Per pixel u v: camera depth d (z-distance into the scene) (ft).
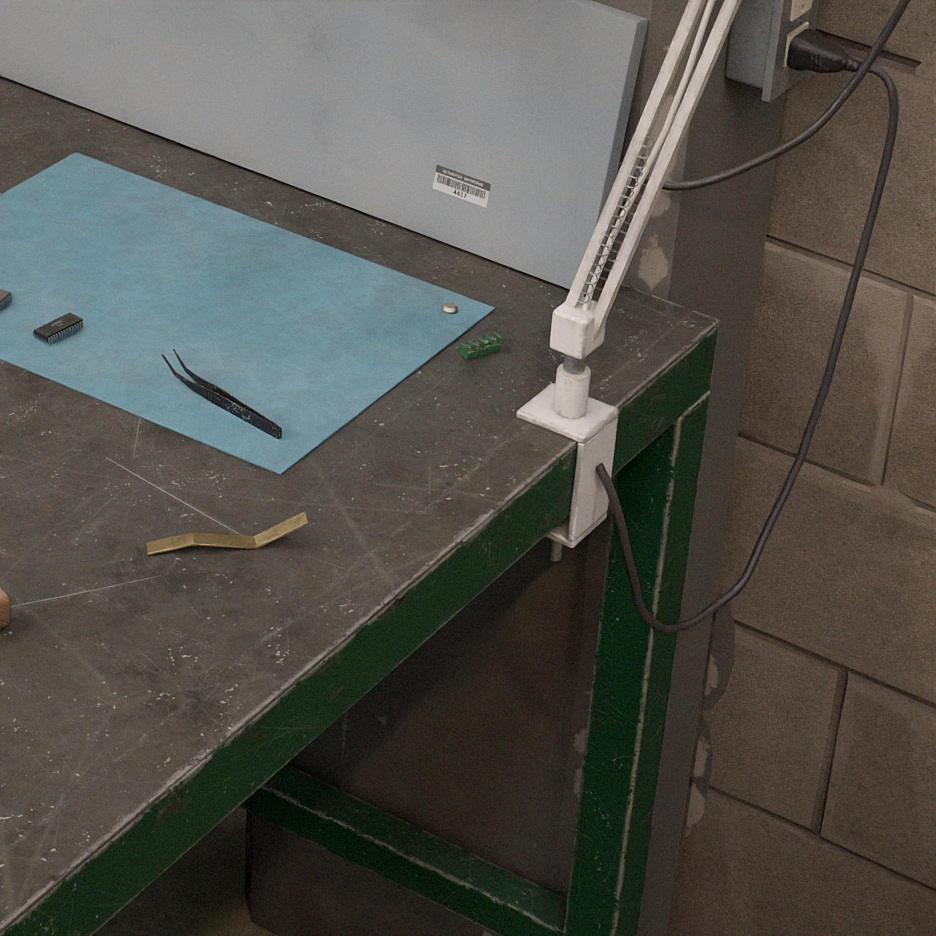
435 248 7.048
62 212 7.032
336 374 6.475
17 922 4.865
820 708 8.235
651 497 6.996
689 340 6.759
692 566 7.958
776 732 8.364
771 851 8.567
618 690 7.334
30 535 5.833
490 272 6.966
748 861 8.637
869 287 7.523
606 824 7.565
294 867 8.714
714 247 7.282
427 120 6.995
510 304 6.836
